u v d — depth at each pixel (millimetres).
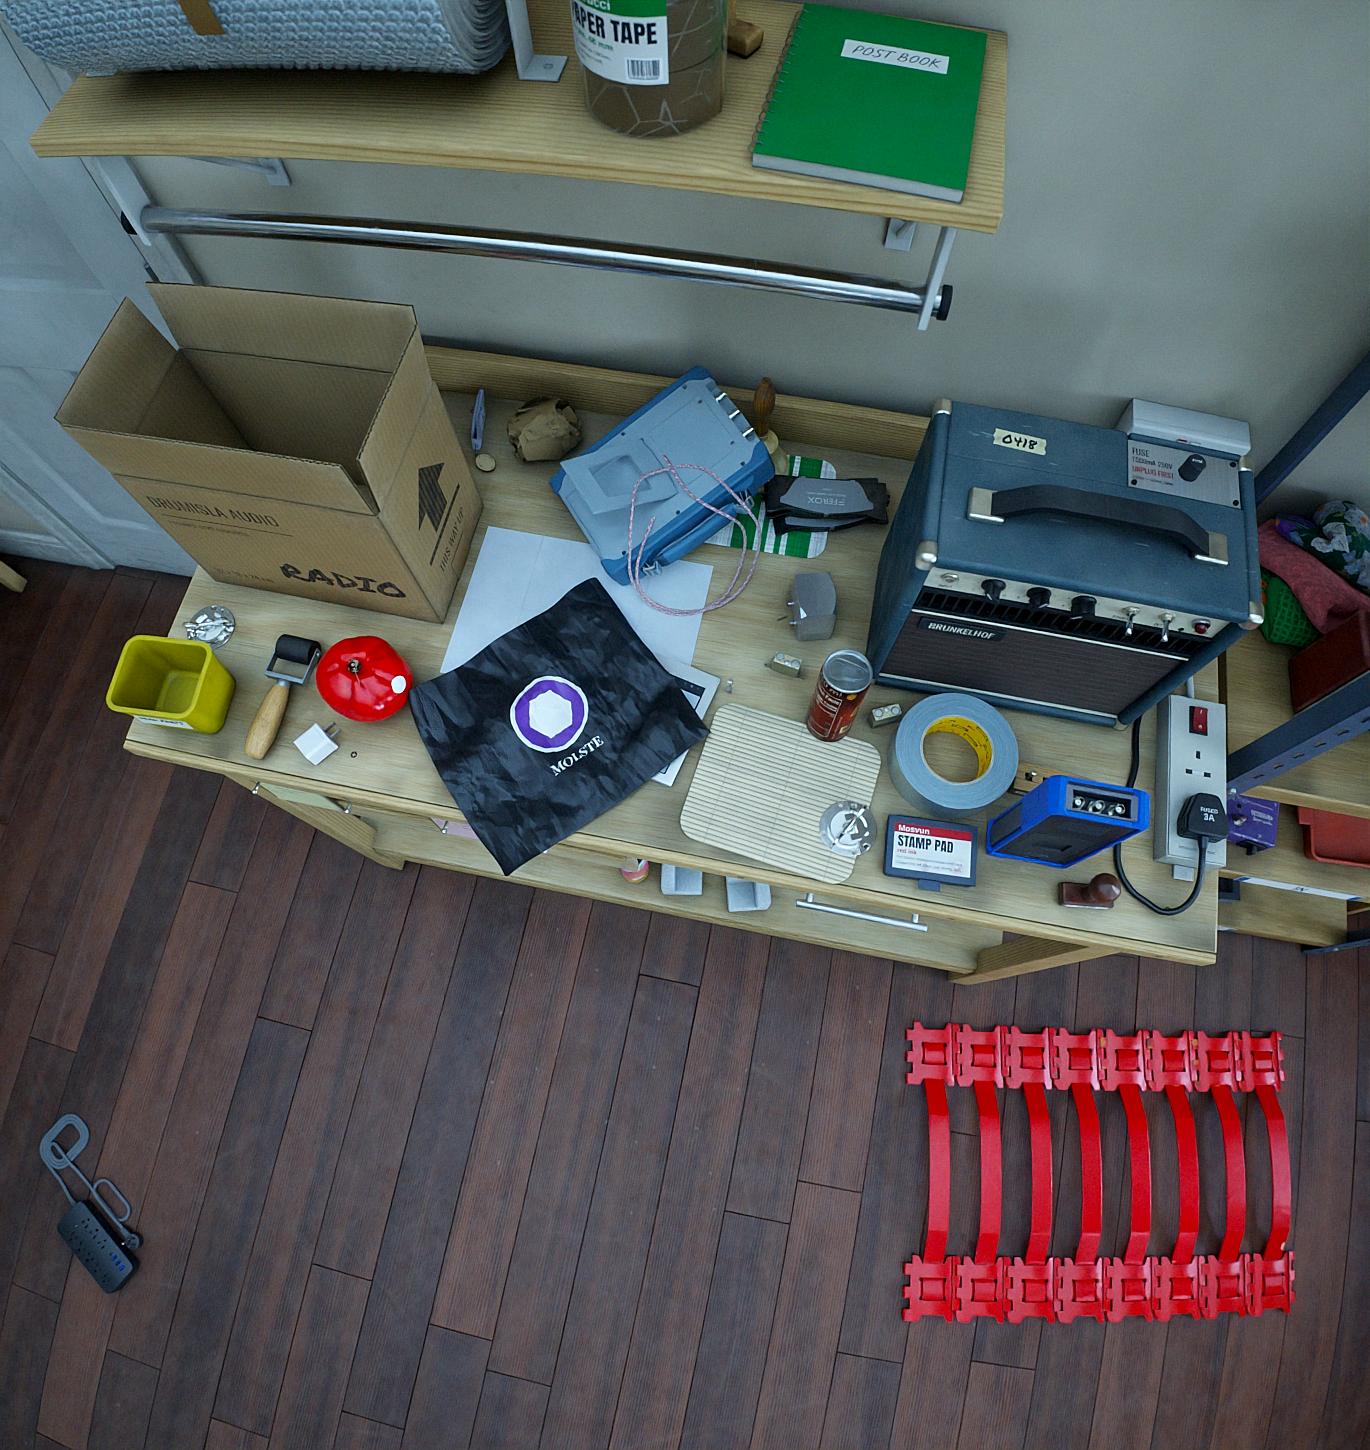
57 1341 1560
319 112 640
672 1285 1602
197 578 1117
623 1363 1555
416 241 753
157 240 1043
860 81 617
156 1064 1755
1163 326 902
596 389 1145
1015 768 954
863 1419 1510
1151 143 718
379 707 995
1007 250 864
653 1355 1559
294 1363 1556
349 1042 1767
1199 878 914
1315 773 1013
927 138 593
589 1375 1549
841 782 999
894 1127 1691
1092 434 803
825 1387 1532
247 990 1806
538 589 1098
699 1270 1611
